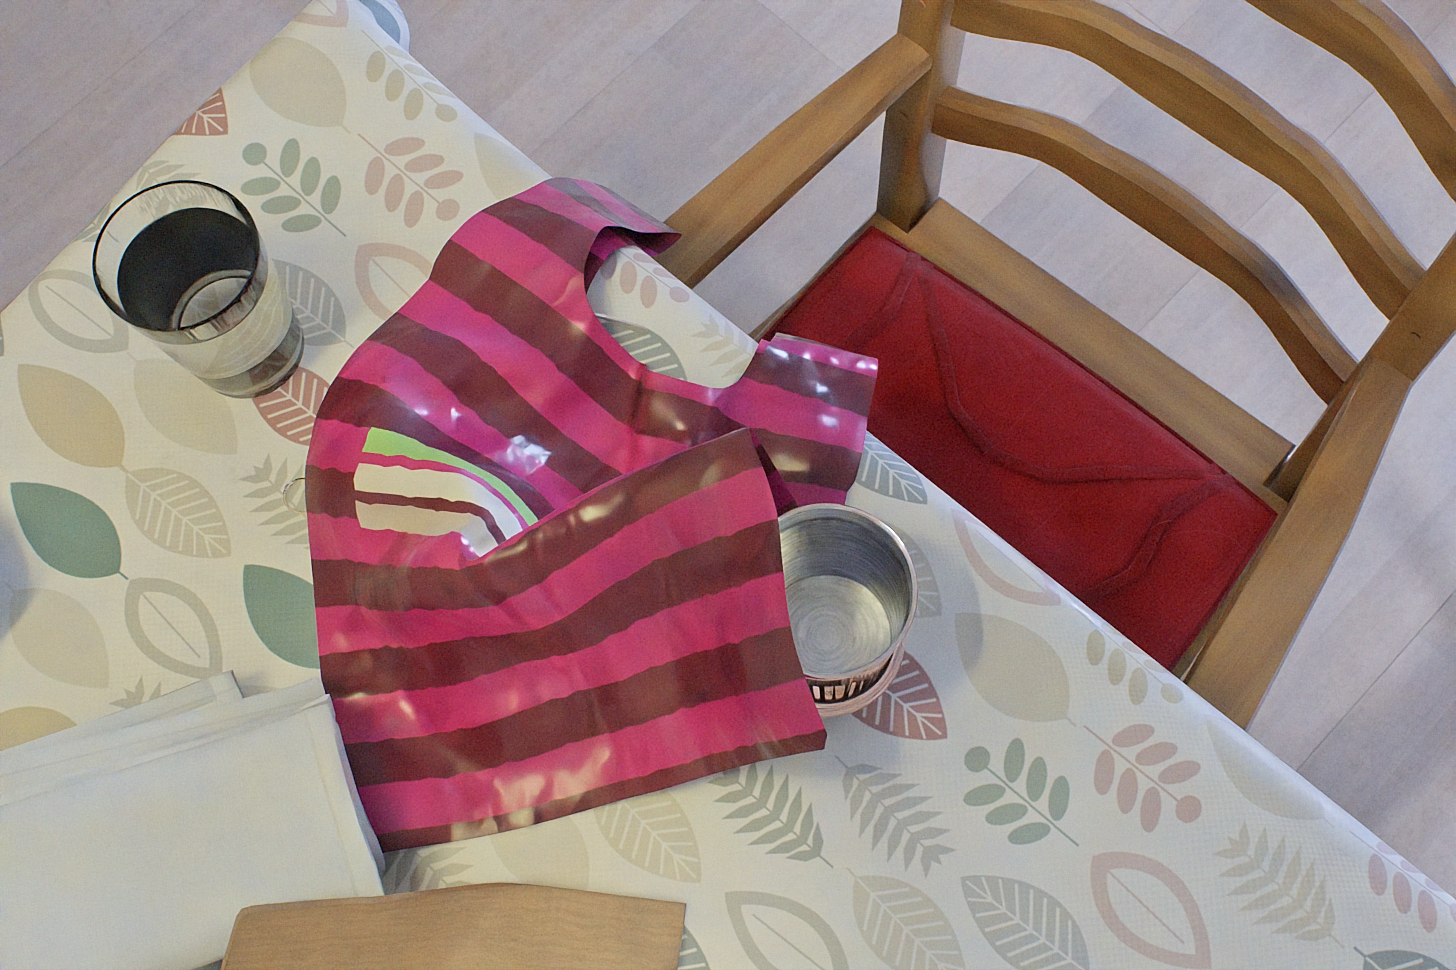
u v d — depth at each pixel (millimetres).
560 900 906
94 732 892
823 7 1965
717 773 934
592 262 1004
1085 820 922
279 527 979
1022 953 903
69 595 969
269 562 973
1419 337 1079
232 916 844
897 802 928
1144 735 934
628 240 1030
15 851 836
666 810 928
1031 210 1886
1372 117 1913
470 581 867
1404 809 1689
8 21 1977
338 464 934
